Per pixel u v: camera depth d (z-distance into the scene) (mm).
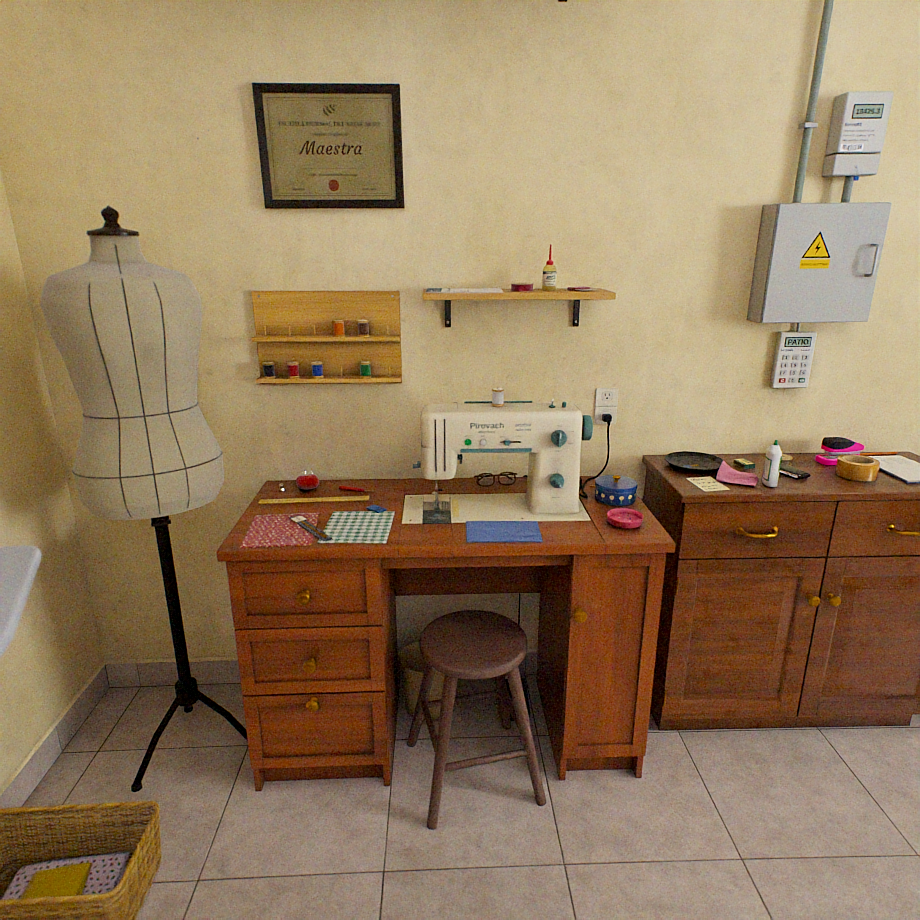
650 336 1996
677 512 1845
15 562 1325
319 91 1736
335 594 1669
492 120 1792
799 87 1800
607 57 1757
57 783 1903
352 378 1937
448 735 1719
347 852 1684
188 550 2153
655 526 1729
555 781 1900
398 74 1748
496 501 1893
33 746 1886
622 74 1771
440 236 1879
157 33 1698
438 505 1840
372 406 2027
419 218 1862
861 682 2007
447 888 1592
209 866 1650
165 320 1557
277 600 1668
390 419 2043
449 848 1694
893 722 2121
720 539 1833
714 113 1811
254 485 2092
